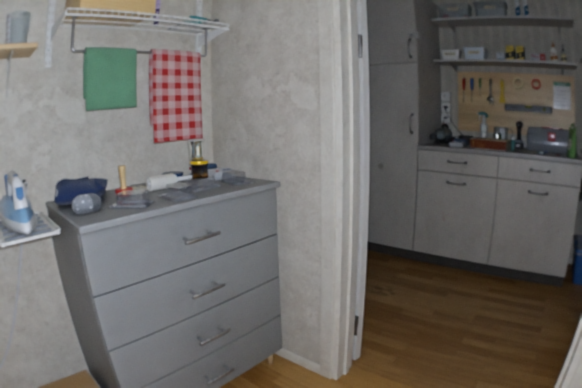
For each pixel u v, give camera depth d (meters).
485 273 2.400
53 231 0.768
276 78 1.393
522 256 2.146
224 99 1.601
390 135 2.667
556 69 2.226
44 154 1.084
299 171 1.395
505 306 1.917
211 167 1.569
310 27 1.254
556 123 2.290
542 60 2.121
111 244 0.912
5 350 0.951
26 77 0.982
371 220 2.887
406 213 2.683
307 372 1.513
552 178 1.952
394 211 2.745
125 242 0.947
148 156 1.441
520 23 2.254
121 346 0.946
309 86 1.302
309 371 1.520
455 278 2.383
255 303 1.394
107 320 0.906
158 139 1.295
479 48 2.412
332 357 1.438
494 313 1.860
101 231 0.886
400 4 2.407
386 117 2.662
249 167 1.564
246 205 1.307
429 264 2.662
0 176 0.953
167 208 1.029
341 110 1.235
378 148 2.748
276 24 1.349
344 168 1.281
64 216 0.917
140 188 1.307
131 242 0.963
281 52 1.356
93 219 0.890
